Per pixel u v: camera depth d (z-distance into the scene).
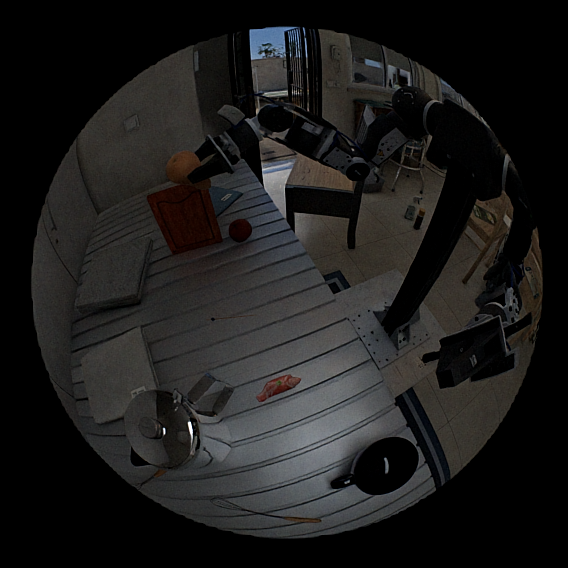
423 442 0.901
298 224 1.919
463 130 0.245
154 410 0.247
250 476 0.323
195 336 0.500
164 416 0.243
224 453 0.324
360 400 0.405
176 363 0.461
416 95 0.310
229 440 0.352
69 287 0.703
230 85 1.588
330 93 1.921
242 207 0.772
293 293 0.562
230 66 1.413
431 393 1.072
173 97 0.818
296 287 0.569
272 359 0.466
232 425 0.386
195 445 0.231
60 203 0.632
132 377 0.424
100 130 0.719
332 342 0.482
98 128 0.696
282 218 0.727
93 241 0.746
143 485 0.266
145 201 0.868
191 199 0.543
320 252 1.724
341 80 1.805
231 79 1.538
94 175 0.907
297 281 0.579
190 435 0.234
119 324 0.519
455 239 0.446
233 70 1.462
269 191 2.244
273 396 0.420
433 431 0.928
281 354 0.472
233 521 0.245
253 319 0.522
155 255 0.660
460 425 0.907
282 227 0.699
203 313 0.535
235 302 0.550
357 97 2.011
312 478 0.319
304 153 0.447
